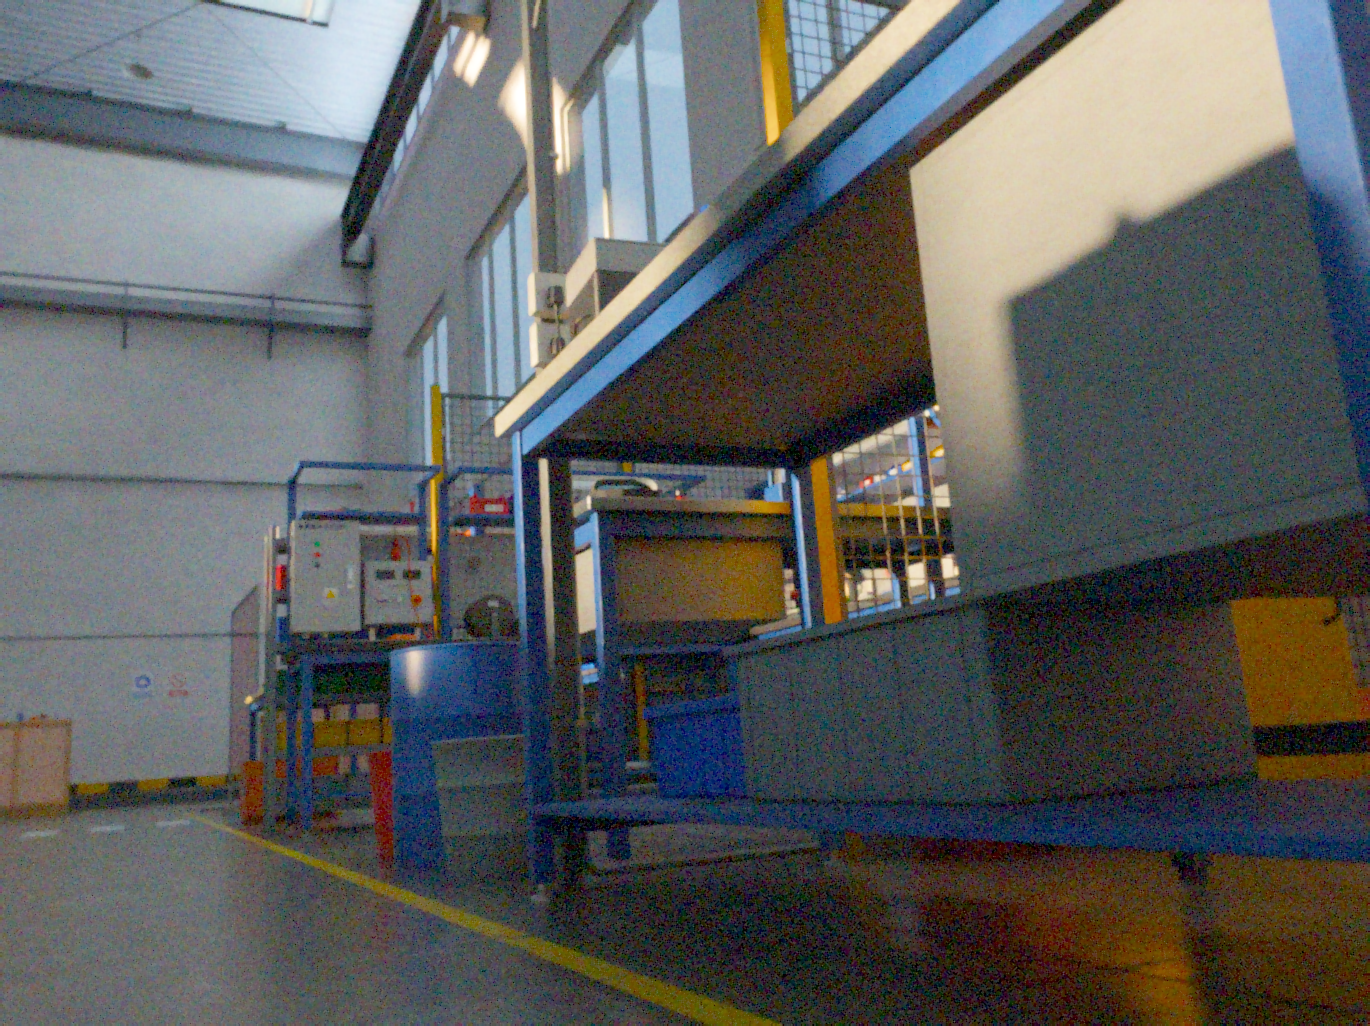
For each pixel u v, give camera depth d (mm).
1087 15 1083
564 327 2453
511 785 2560
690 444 2458
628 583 2713
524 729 2202
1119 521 956
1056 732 1264
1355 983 1071
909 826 1116
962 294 1148
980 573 1111
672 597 2750
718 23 8355
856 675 1470
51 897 2902
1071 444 1008
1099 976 1175
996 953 1333
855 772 1465
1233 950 1258
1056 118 1037
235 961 1662
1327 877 1750
